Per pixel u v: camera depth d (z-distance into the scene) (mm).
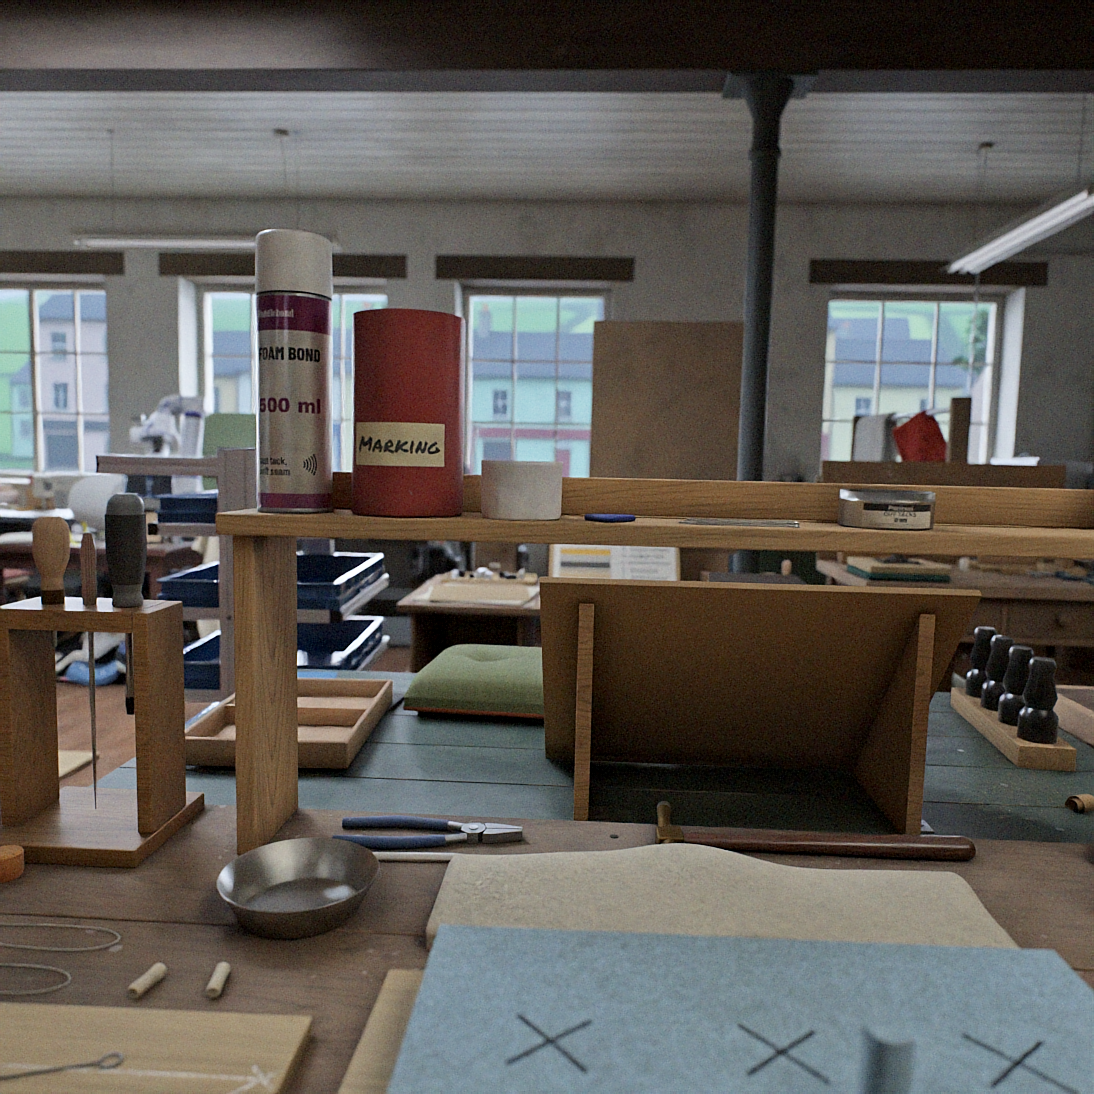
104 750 3437
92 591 768
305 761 1057
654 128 4663
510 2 3358
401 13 3384
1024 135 4639
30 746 778
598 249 5983
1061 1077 396
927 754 1183
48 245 6189
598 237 5976
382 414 699
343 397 6483
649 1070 394
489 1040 412
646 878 679
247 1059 481
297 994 560
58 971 579
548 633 949
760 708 1021
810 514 788
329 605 1906
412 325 692
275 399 718
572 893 663
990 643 1367
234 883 666
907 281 5892
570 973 468
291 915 606
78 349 6558
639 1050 407
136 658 740
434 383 704
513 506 708
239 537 721
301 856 713
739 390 3082
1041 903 700
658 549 3007
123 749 3455
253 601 727
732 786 1048
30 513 5546
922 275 5883
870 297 6175
